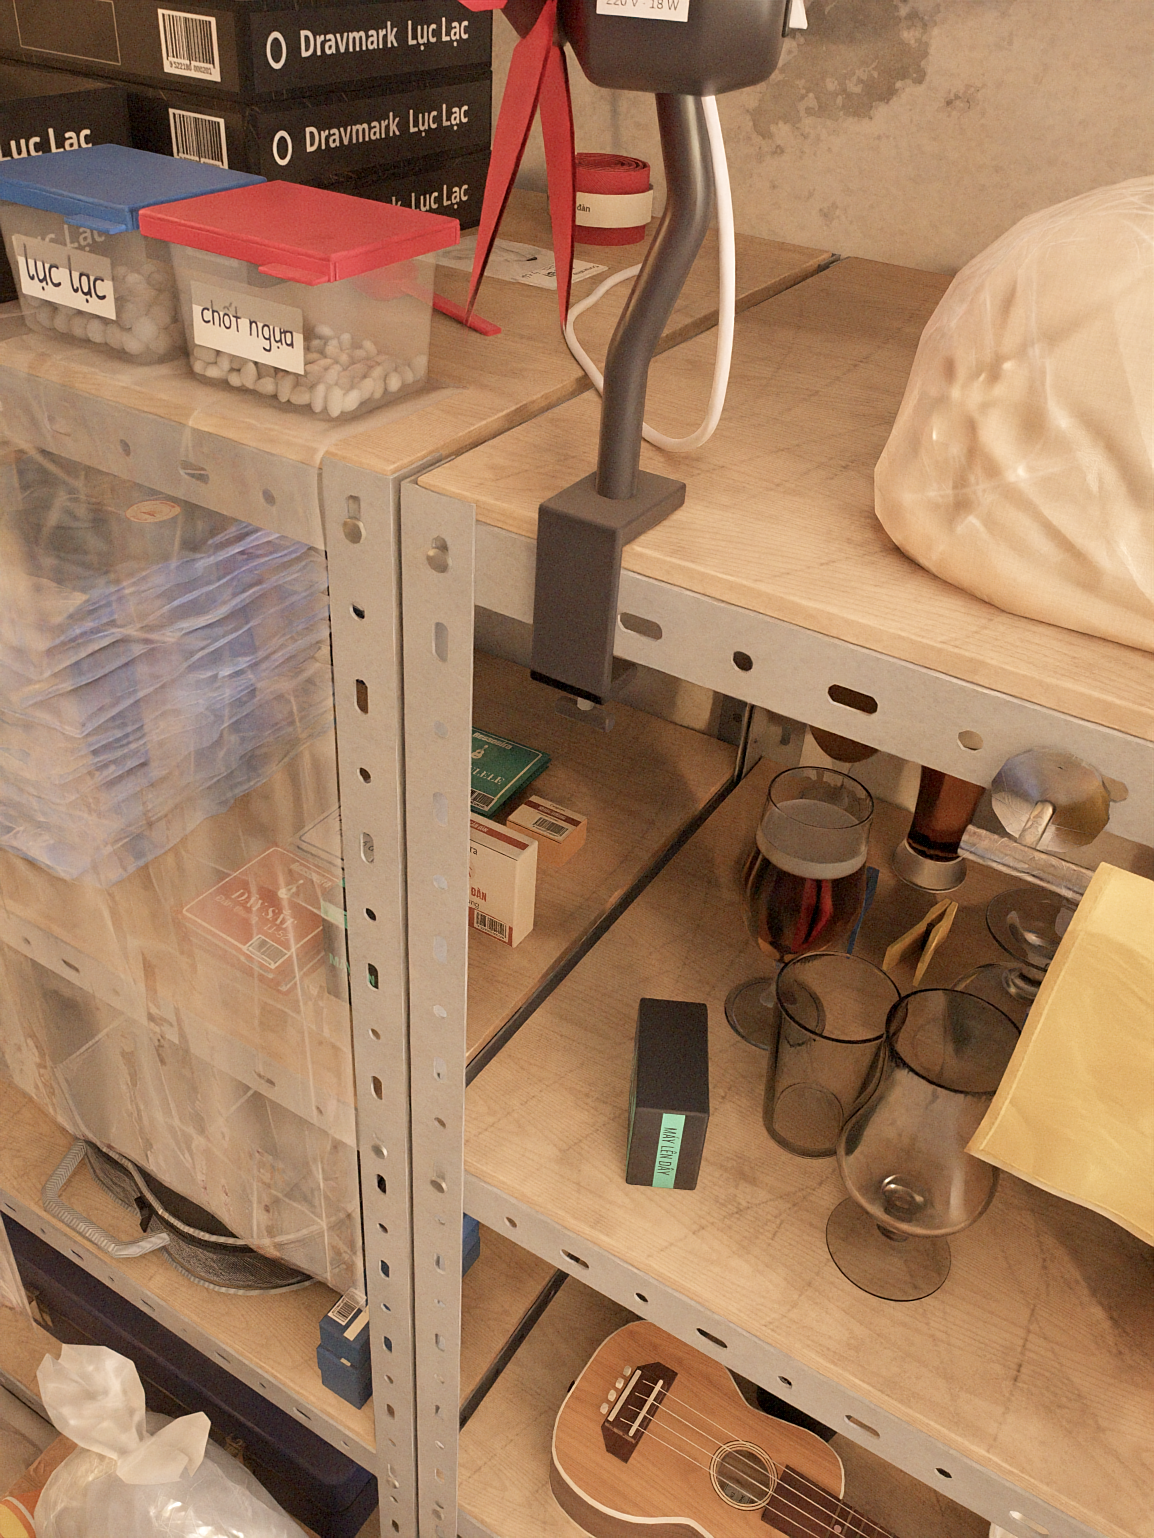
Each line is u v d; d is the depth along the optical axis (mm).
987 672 483
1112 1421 721
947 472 498
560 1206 813
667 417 667
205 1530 1039
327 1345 1137
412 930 741
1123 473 457
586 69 449
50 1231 1315
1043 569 485
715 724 1268
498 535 572
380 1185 1276
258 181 680
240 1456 1494
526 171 1094
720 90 451
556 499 545
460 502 572
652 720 1275
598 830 1127
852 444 652
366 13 798
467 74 900
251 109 748
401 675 653
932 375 503
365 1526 1533
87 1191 1330
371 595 629
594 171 919
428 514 585
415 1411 1064
